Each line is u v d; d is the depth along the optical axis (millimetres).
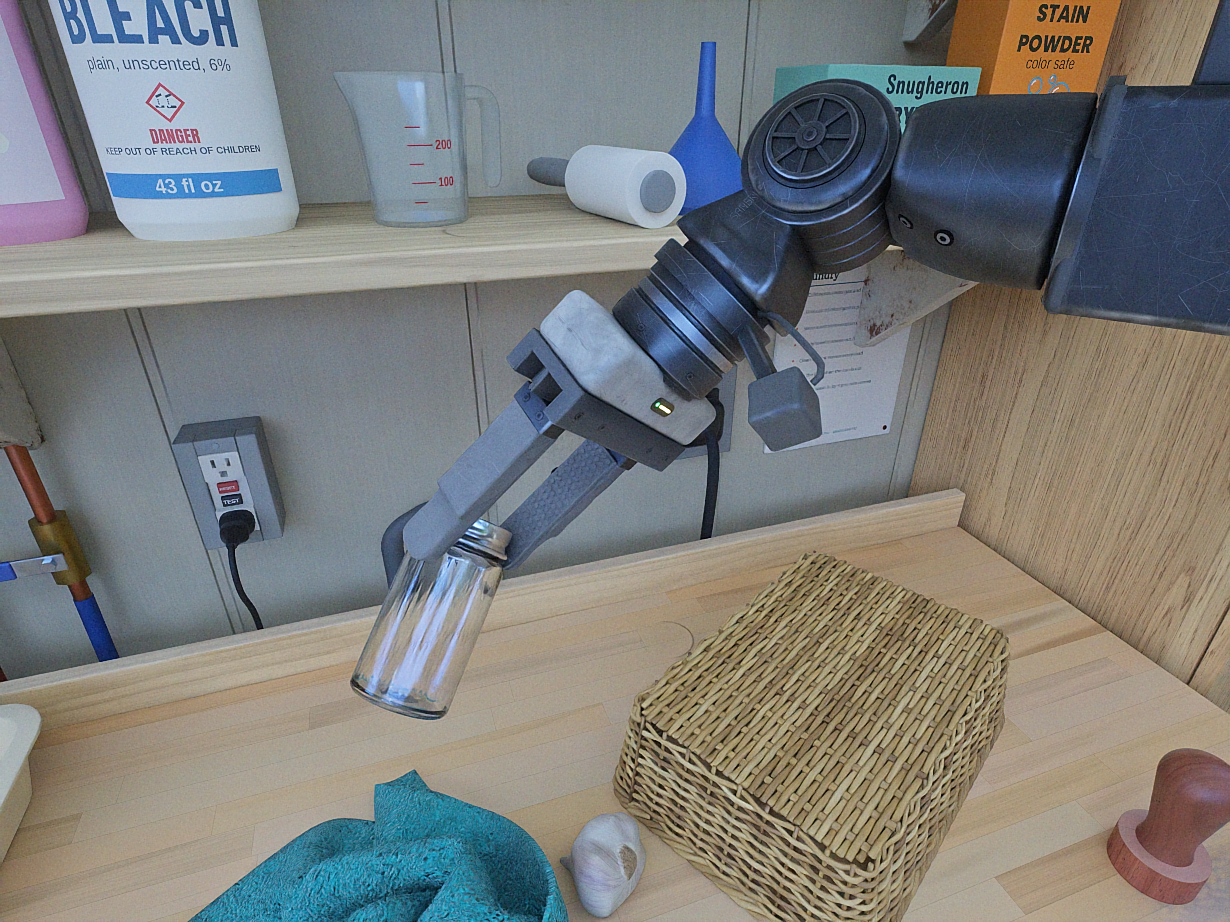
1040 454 834
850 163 280
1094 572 790
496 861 517
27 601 706
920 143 266
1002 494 896
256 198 465
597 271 470
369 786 591
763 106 729
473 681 698
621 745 629
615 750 624
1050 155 243
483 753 621
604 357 291
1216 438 651
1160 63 647
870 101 282
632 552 941
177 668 663
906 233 294
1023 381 841
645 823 553
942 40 761
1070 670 712
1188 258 230
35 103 434
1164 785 486
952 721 533
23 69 425
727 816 492
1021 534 878
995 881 519
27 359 613
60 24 406
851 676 572
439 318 716
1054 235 252
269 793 585
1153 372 696
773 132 293
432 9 596
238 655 678
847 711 544
